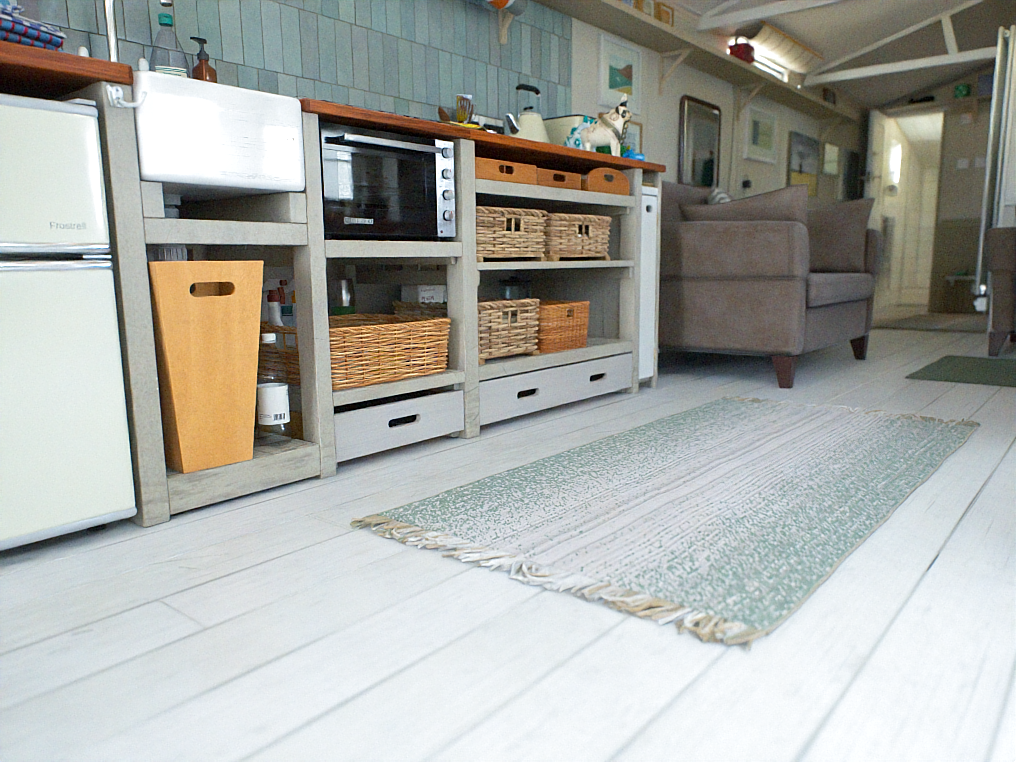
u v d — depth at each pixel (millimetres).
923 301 8503
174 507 1595
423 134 2075
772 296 3086
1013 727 863
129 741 856
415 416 2204
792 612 1137
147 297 1506
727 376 3459
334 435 1908
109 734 869
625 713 898
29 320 1336
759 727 869
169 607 1189
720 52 4129
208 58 2077
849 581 1257
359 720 890
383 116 1902
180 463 1614
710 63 4276
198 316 1573
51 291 1358
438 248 2119
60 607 1193
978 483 1790
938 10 5056
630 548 1393
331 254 1841
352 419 1946
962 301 6980
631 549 1386
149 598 1222
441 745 842
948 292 7048
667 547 1393
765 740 845
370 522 1528
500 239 2343
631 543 1419
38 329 1348
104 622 1142
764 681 963
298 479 1831
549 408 2755
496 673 988
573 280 3178
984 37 5807
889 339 4936
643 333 3059
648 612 1133
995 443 2170
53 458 1388
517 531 1487
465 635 1093
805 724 873
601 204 2750
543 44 3289
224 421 1661
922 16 5098
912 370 3580
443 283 2343
